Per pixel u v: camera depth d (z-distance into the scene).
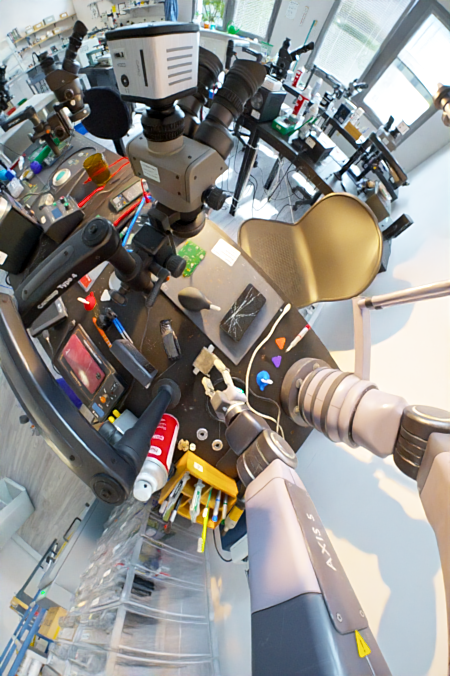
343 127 0.643
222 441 0.392
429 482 0.053
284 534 0.054
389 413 0.156
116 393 0.321
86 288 0.329
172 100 0.059
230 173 1.191
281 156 0.874
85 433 0.098
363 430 0.187
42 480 0.765
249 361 0.409
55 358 0.310
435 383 0.226
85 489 0.880
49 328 0.279
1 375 0.721
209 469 0.363
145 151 0.112
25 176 0.234
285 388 0.401
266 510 0.078
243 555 0.191
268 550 0.051
